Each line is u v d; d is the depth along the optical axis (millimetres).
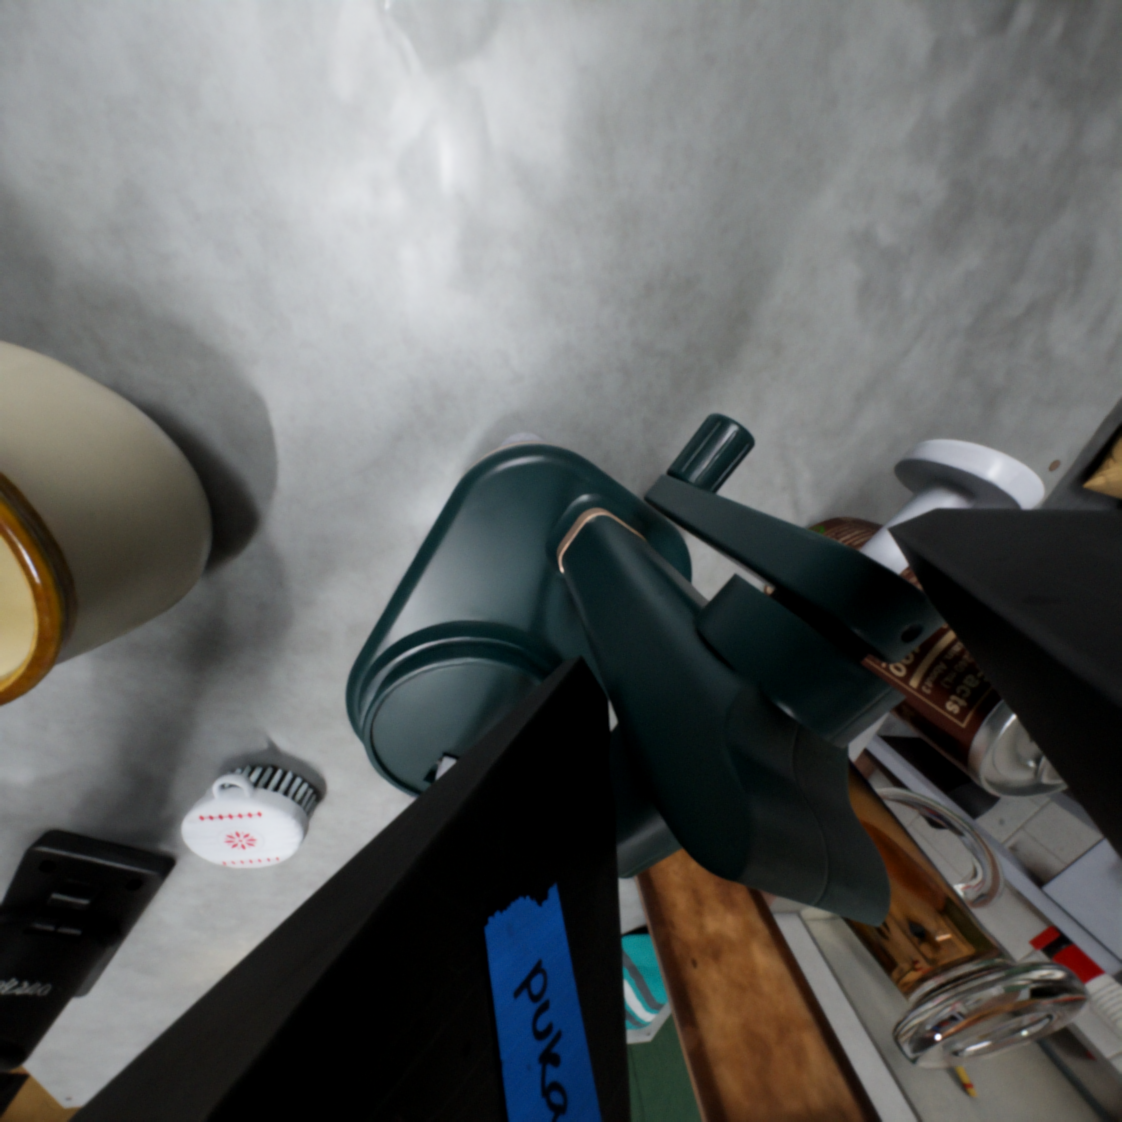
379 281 141
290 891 290
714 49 125
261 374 149
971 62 134
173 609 185
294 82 118
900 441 193
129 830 243
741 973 196
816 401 179
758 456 187
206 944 306
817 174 143
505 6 116
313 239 134
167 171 122
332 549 181
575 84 125
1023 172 150
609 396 167
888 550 55
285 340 145
